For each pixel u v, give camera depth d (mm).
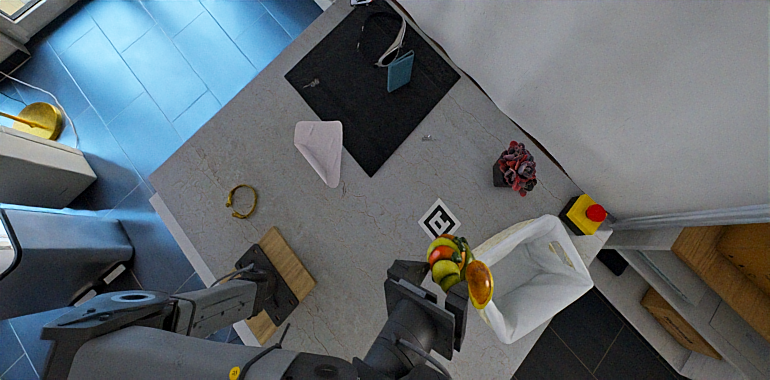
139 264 1386
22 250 967
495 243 606
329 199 700
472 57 709
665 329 1246
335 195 702
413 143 729
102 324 209
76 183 1396
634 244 932
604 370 1277
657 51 405
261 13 1683
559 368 1279
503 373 618
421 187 705
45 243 1045
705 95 395
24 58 1612
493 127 737
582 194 699
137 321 258
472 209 693
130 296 283
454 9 660
